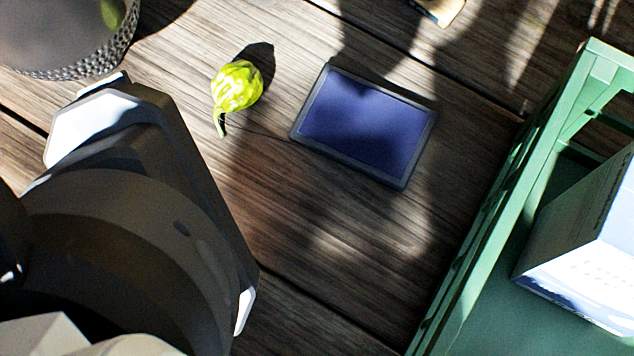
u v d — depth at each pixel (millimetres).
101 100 280
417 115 550
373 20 582
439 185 550
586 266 389
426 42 577
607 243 340
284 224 546
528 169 376
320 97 555
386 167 541
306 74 573
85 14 421
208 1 590
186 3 590
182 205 226
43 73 463
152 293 175
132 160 246
